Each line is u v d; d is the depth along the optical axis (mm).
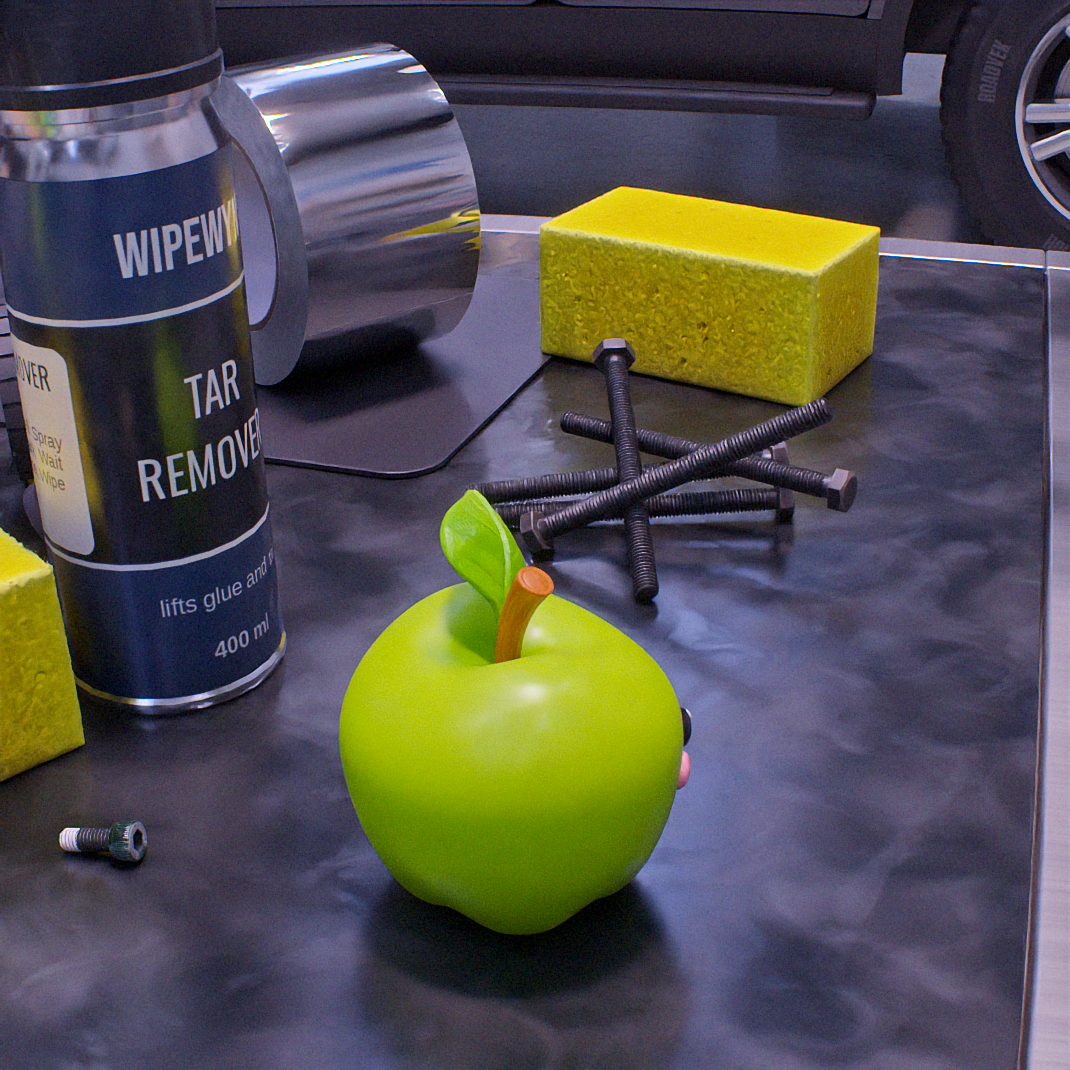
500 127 4661
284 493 576
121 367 405
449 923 369
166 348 407
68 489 424
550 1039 334
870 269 651
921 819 395
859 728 432
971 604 489
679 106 3145
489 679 339
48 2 365
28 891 381
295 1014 343
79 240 390
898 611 487
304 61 624
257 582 453
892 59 3026
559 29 3199
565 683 337
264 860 391
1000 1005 335
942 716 435
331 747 434
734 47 3123
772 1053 327
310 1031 338
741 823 398
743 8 3070
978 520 538
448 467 590
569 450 600
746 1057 326
